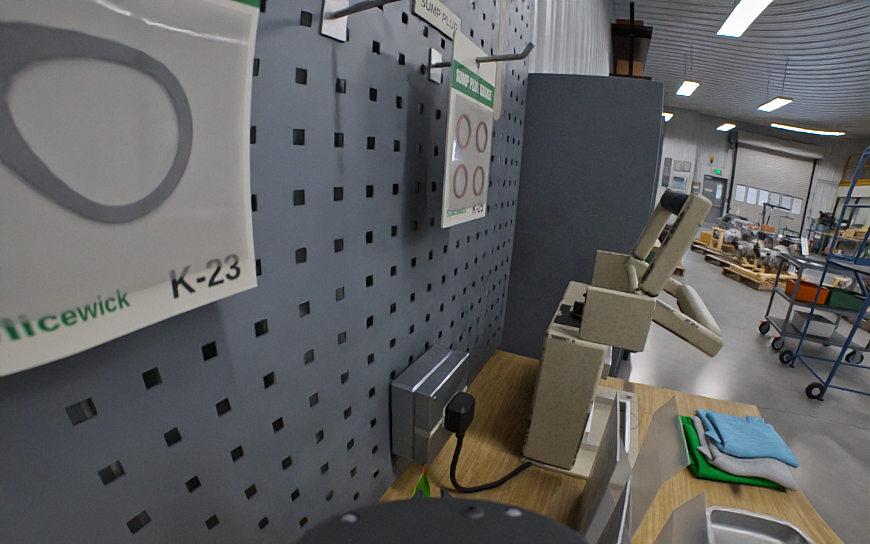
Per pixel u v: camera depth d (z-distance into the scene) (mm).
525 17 574
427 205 380
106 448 119
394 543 60
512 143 623
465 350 587
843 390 2058
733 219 7887
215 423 182
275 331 221
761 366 2487
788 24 4204
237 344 194
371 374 337
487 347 712
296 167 212
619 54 5400
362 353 318
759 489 397
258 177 188
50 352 73
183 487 159
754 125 10888
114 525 123
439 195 401
